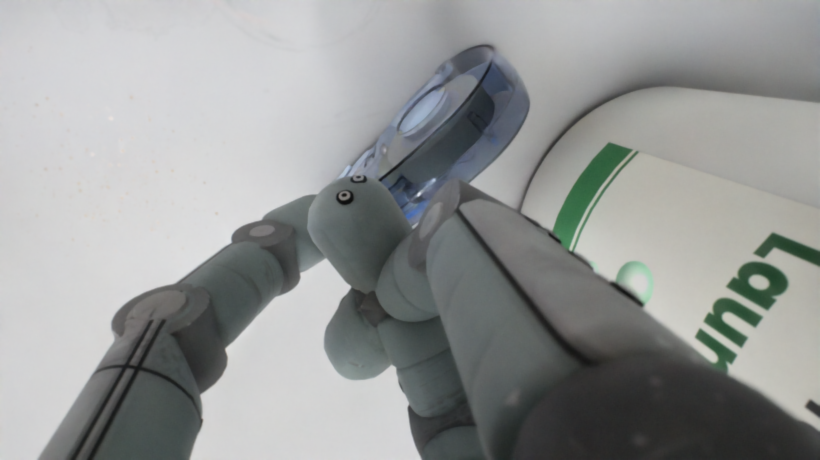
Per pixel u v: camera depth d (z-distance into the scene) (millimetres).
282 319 236
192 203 198
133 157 184
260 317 233
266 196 205
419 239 73
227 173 197
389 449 303
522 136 225
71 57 164
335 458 293
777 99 170
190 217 201
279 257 108
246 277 96
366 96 197
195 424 69
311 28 180
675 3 214
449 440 85
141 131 181
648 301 148
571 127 223
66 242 192
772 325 112
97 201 188
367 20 184
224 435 261
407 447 306
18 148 173
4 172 175
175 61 173
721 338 123
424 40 193
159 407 63
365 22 184
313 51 184
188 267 211
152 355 70
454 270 50
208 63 176
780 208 122
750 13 226
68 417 61
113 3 161
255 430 265
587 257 180
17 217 183
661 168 161
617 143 188
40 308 202
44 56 162
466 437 84
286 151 199
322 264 228
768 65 243
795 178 124
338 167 208
